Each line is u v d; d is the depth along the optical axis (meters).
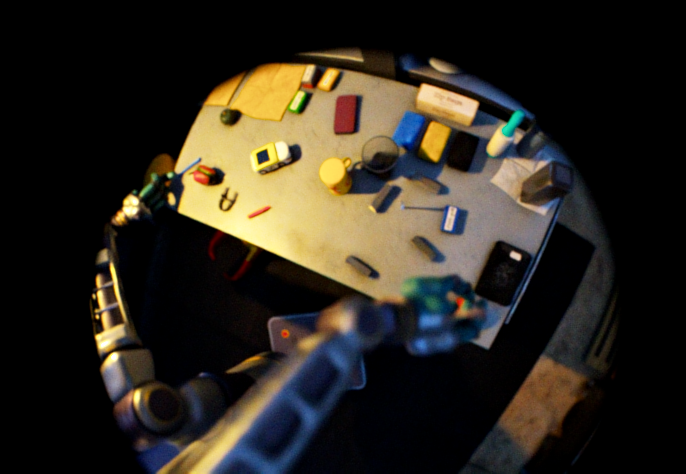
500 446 1.704
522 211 0.707
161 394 0.430
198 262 1.924
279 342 1.578
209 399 0.532
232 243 1.843
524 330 1.559
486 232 0.738
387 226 0.790
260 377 0.769
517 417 1.651
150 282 2.056
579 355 1.510
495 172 0.704
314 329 1.522
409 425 1.801
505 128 0.559
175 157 1.833
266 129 0.810
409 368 1.738
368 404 1.834
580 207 1.370
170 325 2.075
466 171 0.705
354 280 0.834
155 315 2.097
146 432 0.369
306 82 0.723
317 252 0.843
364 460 1.915
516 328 1.567
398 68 0.680
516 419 1.655
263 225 0.863
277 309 1.853
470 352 1.646
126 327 0.441
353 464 1.939
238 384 0.646
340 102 0.738
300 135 0.793
